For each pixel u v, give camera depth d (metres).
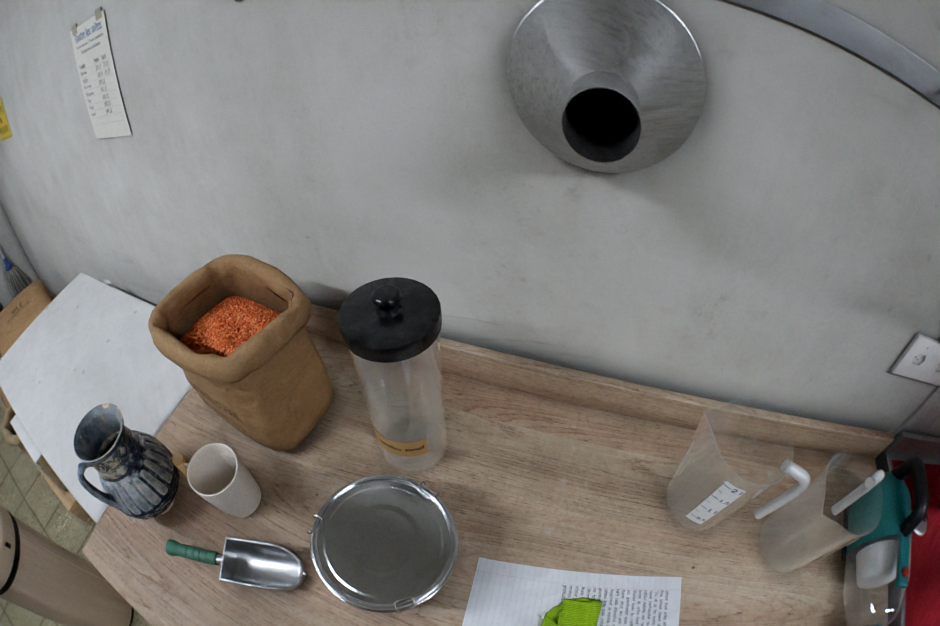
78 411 0.665
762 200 0.387
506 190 0.507
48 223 1.201
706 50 0.314
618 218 0.478
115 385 0.730
